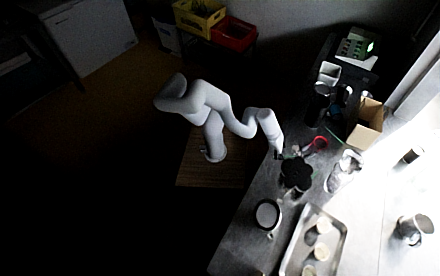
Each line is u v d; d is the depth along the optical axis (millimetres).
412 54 1592
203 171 1236
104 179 1870
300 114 1380
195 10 2643
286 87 2803
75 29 2252
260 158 2141
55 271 106
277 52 2576
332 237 957
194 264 1566
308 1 2039
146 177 1916
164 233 1667
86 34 2365
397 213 1051
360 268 896
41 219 119
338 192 1087
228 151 1330
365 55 1600
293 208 1018
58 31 2126
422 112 2764
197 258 1590
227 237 918
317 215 1008
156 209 1765
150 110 2368
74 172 1882
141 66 2780
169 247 1614
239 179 1228
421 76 1252
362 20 1926
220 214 1662
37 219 119
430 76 1199
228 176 1232
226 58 2816
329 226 940
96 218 122
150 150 2078
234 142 1373
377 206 1063
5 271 104
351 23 1984
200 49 2861
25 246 111
